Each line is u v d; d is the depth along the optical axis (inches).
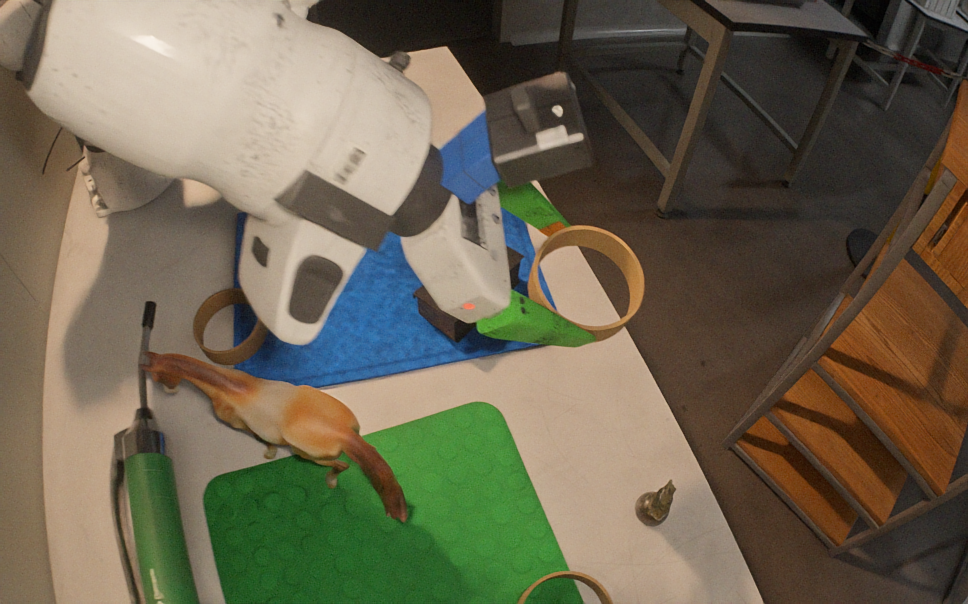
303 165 7.63
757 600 16.57
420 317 23.12
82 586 15.38
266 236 9.28
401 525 18.29
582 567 17.68
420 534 18.14
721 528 18.35
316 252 8.75
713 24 46.34
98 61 5.07
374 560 17.51
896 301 38.65
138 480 16.41
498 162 9.21
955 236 21.56
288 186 7.79
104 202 26.56
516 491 19.15
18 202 20.29
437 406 21.08
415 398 21.24
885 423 32.07
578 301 24.03
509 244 25.49
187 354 21.81
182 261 24.67
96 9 4.69
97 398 20.24
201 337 21.88
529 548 17.96
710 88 51.27
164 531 15.72
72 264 24.45
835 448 40.04
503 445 20.15
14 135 19.89
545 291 24.07
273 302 9.04
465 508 18.74
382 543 17.88
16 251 19.70
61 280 23.82
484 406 21.01
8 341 17.70
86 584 15.48
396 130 8.38
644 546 18.08
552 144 8.91
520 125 9.27
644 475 19.65
